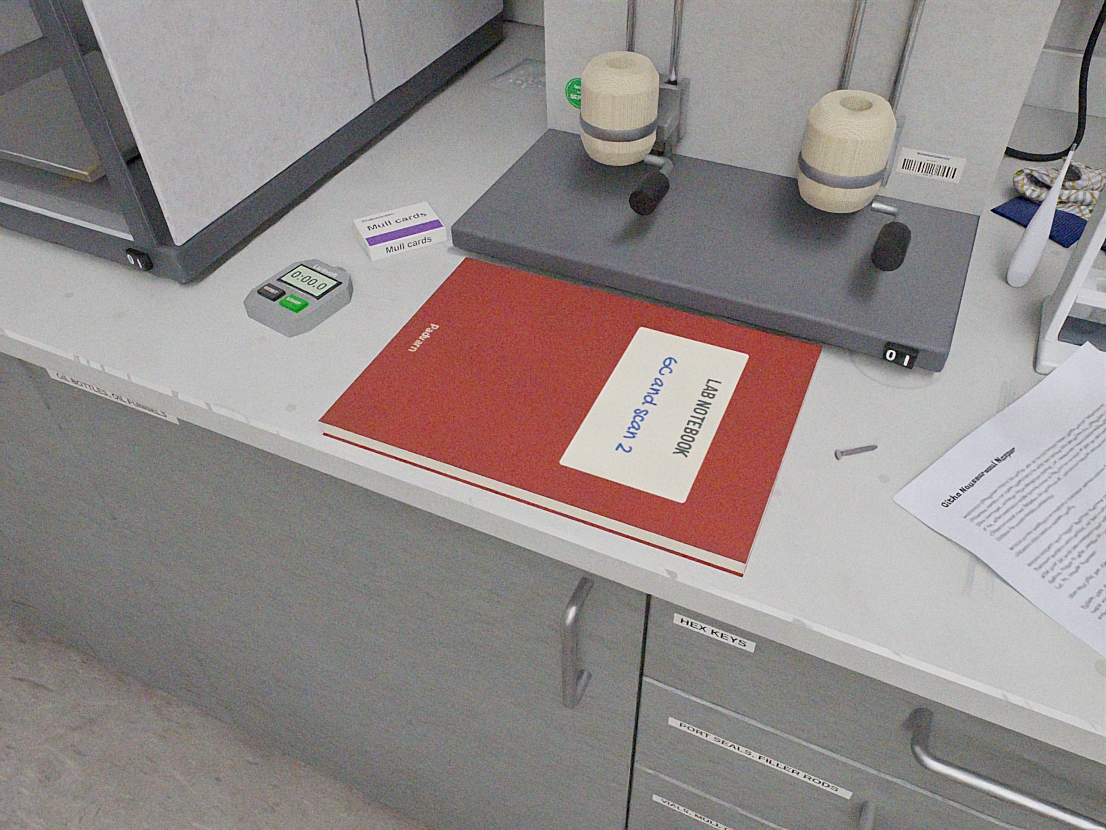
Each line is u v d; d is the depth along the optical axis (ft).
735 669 1.985
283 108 2.463
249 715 3.966
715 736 2.224
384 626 2.672
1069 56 2.932
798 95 2.373
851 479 1.851
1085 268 1.950
